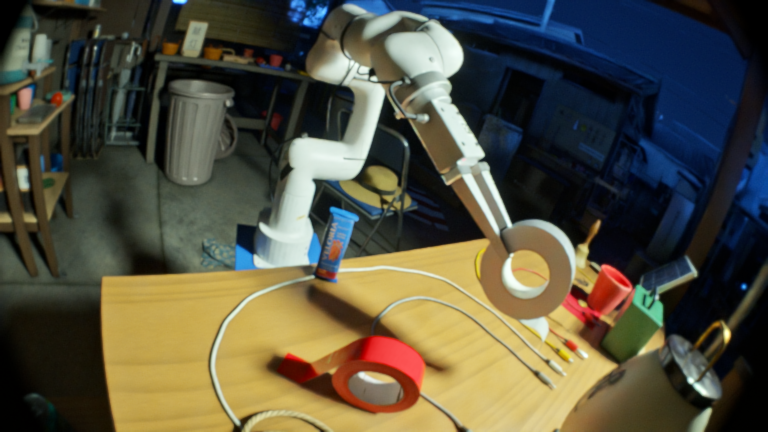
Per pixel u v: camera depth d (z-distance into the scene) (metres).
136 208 1.456
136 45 1.760
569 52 4.537
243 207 1.931
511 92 8.427
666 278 0.584
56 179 0.903
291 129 2.555
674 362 0.128
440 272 0.616
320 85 5.055
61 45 1.075
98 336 0.727
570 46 5.904
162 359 0.248
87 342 0.673
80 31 1.337
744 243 3.099
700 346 1.327
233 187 2.105
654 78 4.407
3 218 0.541
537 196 2.744
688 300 2.276
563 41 5.979
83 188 1.331
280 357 0.325
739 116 0.569
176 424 0.192
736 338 2.188
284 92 4.837
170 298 0.325
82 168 1.476
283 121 4.093
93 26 1.584
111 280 0.292
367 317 0.439
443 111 0.369
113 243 1.152
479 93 6.157
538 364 0.439
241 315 0.357
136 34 1.954
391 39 0.384
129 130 2.246
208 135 1.821
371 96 0.647
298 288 0.444
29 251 0.649
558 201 2.615
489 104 5.996
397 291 0.518
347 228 0.443
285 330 0.365
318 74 0.578
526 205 2.828
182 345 0.278
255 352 0.317
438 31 0.392
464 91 6.431
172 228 1.469
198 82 1.925
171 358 0.255
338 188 1.589
